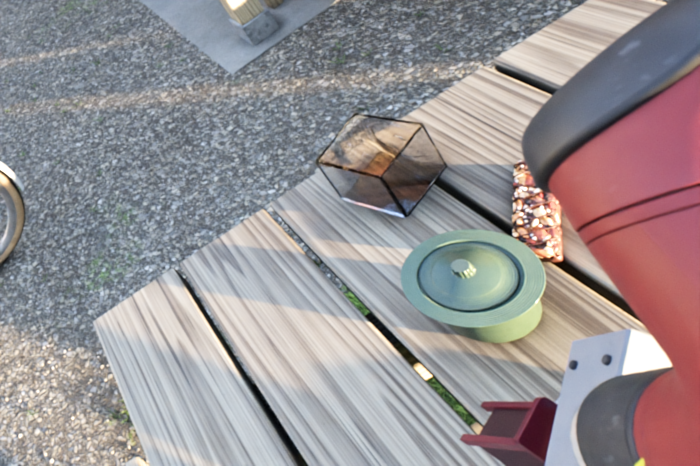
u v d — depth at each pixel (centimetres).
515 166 68.6
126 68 280.2
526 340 58.7
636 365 36.8
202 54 253.5
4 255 233.7
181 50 264.3
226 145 210.5
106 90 277.7
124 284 195.6
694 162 23.2
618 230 25.0
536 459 42.7
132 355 81.3
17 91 328.2
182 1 290.1
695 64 23.3
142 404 75.9
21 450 177.7
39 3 391.7
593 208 25.8
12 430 184.0
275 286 76.1
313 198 81.3
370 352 65.2
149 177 222.2
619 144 24.9
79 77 299.7
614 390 32.5
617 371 36.9
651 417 28.5
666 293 24.0
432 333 63.2
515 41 174.5
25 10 397.6
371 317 71.5
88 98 282.0
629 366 36.8
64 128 276.9
